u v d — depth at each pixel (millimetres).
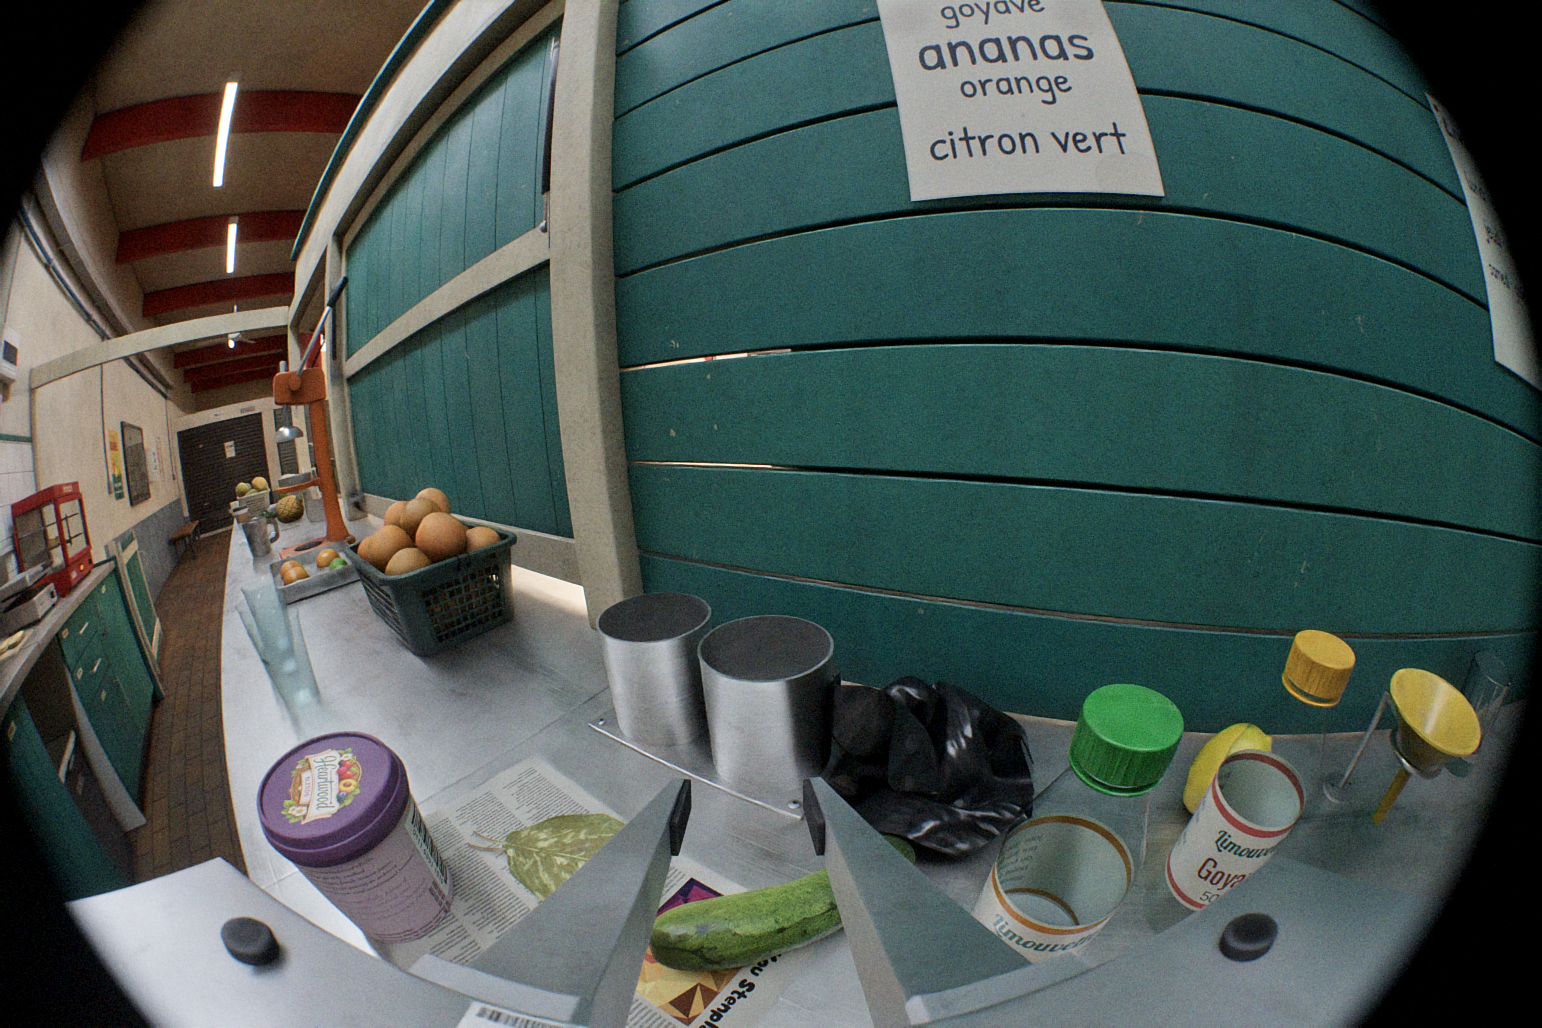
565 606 710
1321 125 104
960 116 293
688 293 472
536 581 815
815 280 402
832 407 423
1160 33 167
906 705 341
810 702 329
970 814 244
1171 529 292
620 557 575
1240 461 249
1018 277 315
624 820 315
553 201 500
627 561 586
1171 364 267
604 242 500
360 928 159
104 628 699
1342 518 194
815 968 193
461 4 623
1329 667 98
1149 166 227
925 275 353
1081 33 208
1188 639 295
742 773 341
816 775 352
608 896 63
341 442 1348
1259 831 108
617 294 522
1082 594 342
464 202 714
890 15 283
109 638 753
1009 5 228
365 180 907
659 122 436
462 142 693
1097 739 118
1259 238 193
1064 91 240
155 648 1311
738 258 434
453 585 566
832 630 478
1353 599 189
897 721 291
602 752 394
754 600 520
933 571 409
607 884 67
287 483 945
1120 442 303
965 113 290
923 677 436
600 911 58
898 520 416
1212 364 247
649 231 479
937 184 323
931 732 352
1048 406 328
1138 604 317
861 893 66
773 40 348
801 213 391
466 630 592
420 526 553
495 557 613
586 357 521
